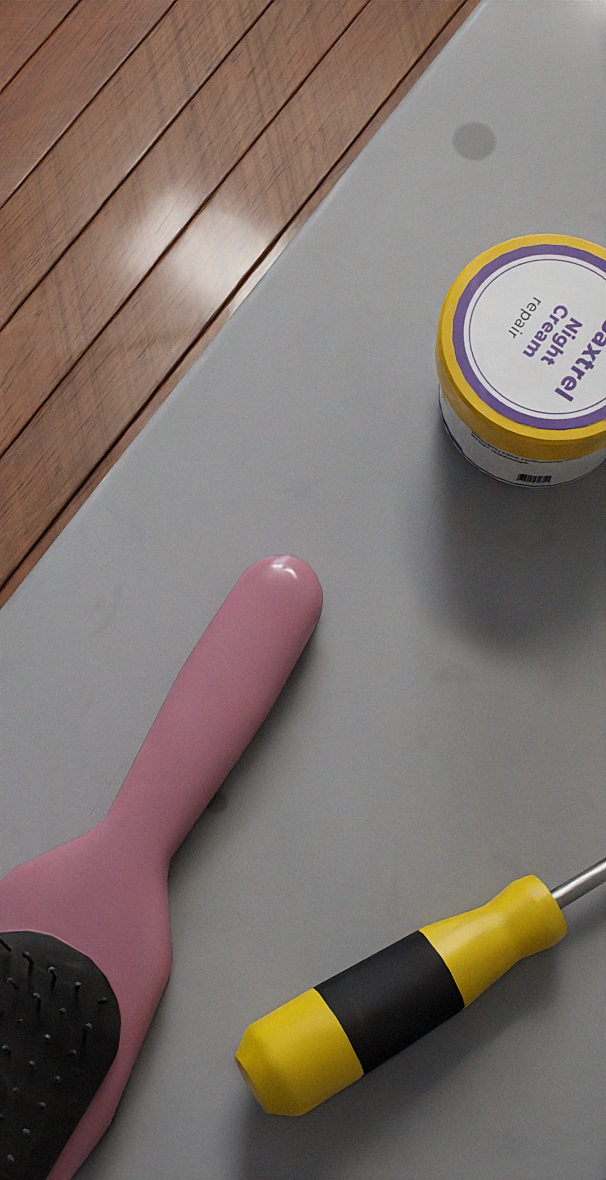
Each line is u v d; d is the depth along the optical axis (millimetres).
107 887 605
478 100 702
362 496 660
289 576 634
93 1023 591
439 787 633
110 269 1503
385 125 699
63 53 1555
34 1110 584
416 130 698
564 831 630
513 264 629
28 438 1464
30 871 607
